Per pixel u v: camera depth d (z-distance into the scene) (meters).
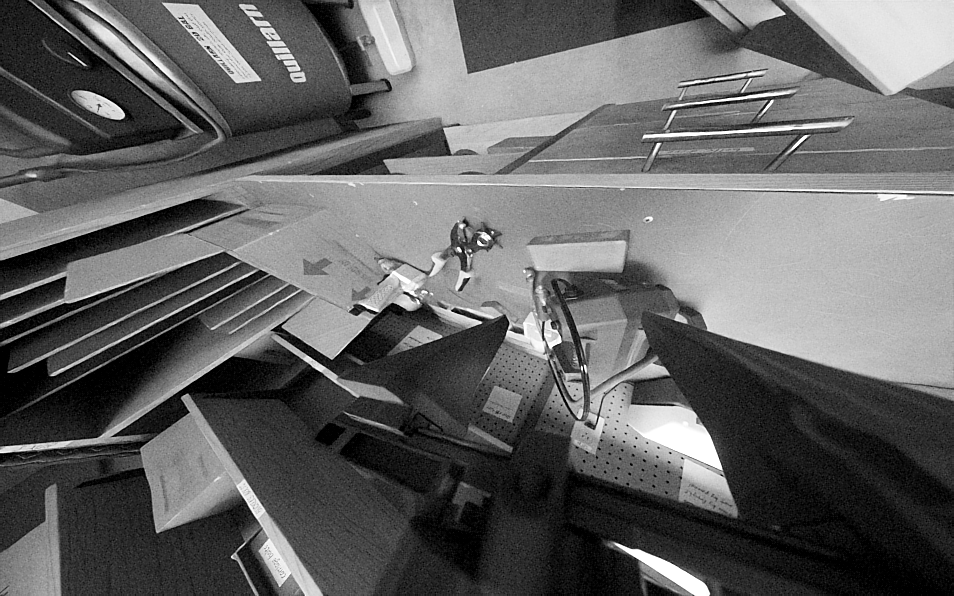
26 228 0.419
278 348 0.753
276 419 0.608
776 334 0.221
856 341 0.189
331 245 0.420
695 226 0.158
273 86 0.592
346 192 0.318
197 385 0.820
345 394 0.761
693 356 0.059
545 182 0.184
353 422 0.074
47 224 0.415
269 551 0.333
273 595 0.301
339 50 0.715
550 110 0.704
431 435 0.063
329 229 0.406
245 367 0.862
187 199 0.449
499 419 0.599
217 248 0.313
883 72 0.084
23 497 0.676
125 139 0.494
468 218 0.256
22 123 0.410
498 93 0.720
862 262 0.136
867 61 0.083
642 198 0.155
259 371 0.837
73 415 0.503
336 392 0.772
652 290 0.181
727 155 0.220
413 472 0.057
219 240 0.362
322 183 0.323
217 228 0.426
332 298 0.462
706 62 0.503
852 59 0.084
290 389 0.744
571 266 0.226
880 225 0.117
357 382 0.061
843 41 0.081
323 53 0.634
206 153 0.752
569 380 0.264
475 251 0.291
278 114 0.650
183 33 0.455
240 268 0.627
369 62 0.696
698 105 0.266
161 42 0.440
